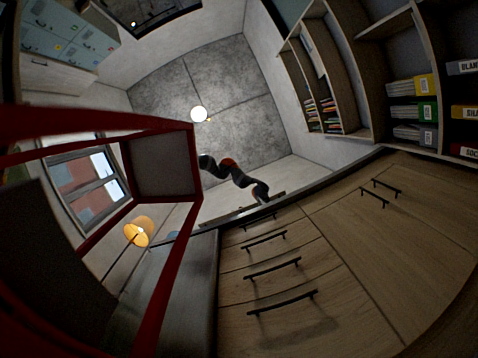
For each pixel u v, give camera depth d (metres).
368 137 0.783
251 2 1.335
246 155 3.223
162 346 0.198
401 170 0.491
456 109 0.161
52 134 0.066
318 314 0.228
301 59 1.088
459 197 0.179
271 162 3.320
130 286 0.451
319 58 0.837
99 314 0.097
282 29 1.314
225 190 2.860
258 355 0.179
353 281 0.259
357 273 0.271
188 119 2.872
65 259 0.086
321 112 1.265
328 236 0.441
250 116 2.970
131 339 0.205
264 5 1.173
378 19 0.351
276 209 0.734
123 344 0.182
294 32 0.912
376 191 0.491
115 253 1.239
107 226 0.435
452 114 0.184
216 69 2.590
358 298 0.212
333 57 0.820
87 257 0.861
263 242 0.558
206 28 1.851
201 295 0.364
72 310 0.061
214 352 0.204
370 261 0.277
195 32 1.850
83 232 0.930
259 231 0.632
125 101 2.404
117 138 0.544
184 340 0.219
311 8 0.576
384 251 0.273
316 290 0.264
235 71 2.639
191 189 0.724
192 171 0.665
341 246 0.377
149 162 0.660
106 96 1.816
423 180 0.356
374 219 0.387
